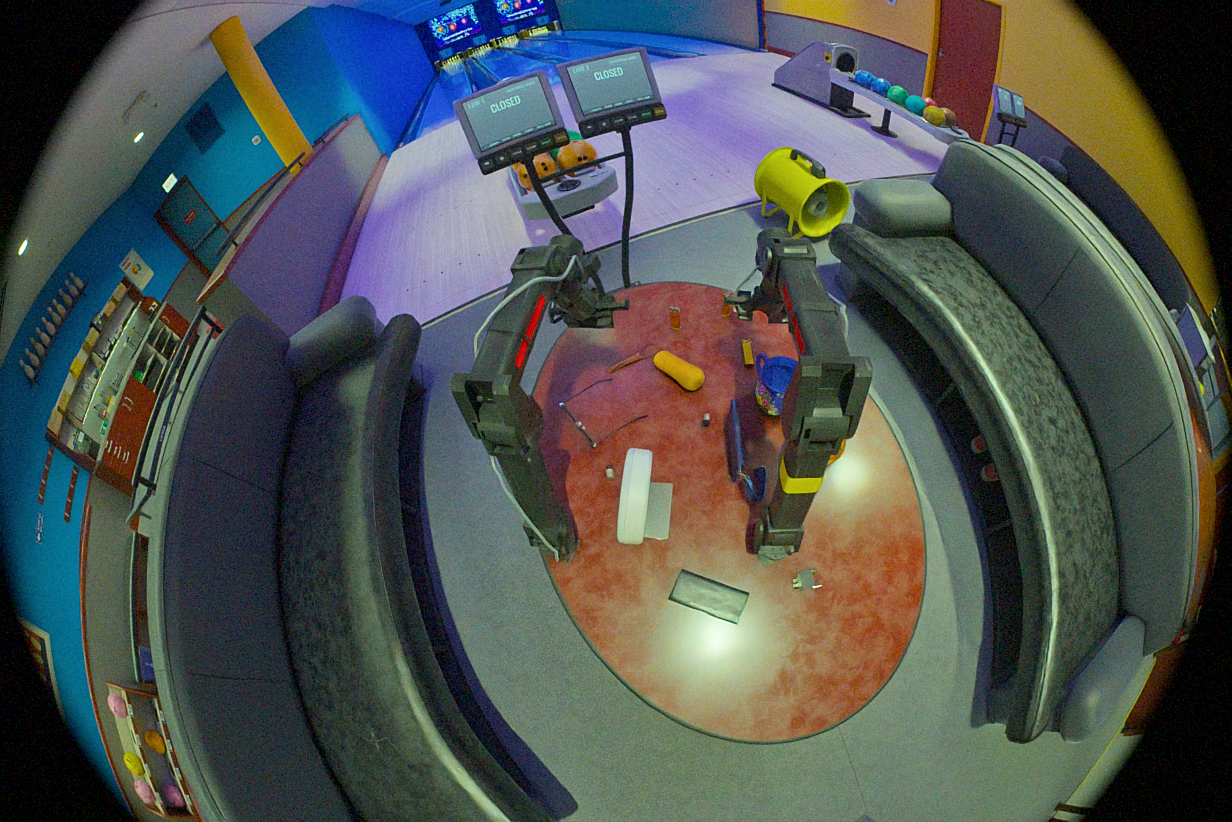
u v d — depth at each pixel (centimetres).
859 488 69.0
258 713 51.8
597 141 285.5
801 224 162.5
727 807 73.7
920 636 86.2
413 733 65.7
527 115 97.4
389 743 64.2
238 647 60.6
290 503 107.0
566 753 92.6
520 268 52.1
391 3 433.3
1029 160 65.3
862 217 120.2
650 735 92.3
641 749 90.3
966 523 98.5
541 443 88.8
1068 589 43.2
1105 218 93.6
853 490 69.1
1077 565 44.5
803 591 62.4
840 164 216.0
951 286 97.2
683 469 79.3
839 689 51.1
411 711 69.0
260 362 111.4
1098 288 44.6
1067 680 30.8
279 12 135.9
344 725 66.8
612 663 63.0
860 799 61.8
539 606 119.7
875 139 236.2
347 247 273.5
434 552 135.7
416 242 256.4
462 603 124.2
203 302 133.3
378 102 425.8
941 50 185.1
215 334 249.6
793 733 49.1
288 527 102.4
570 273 57.7
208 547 68.1
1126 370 37.7
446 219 263.7
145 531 192.5
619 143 275.1
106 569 95.8
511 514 138.0
